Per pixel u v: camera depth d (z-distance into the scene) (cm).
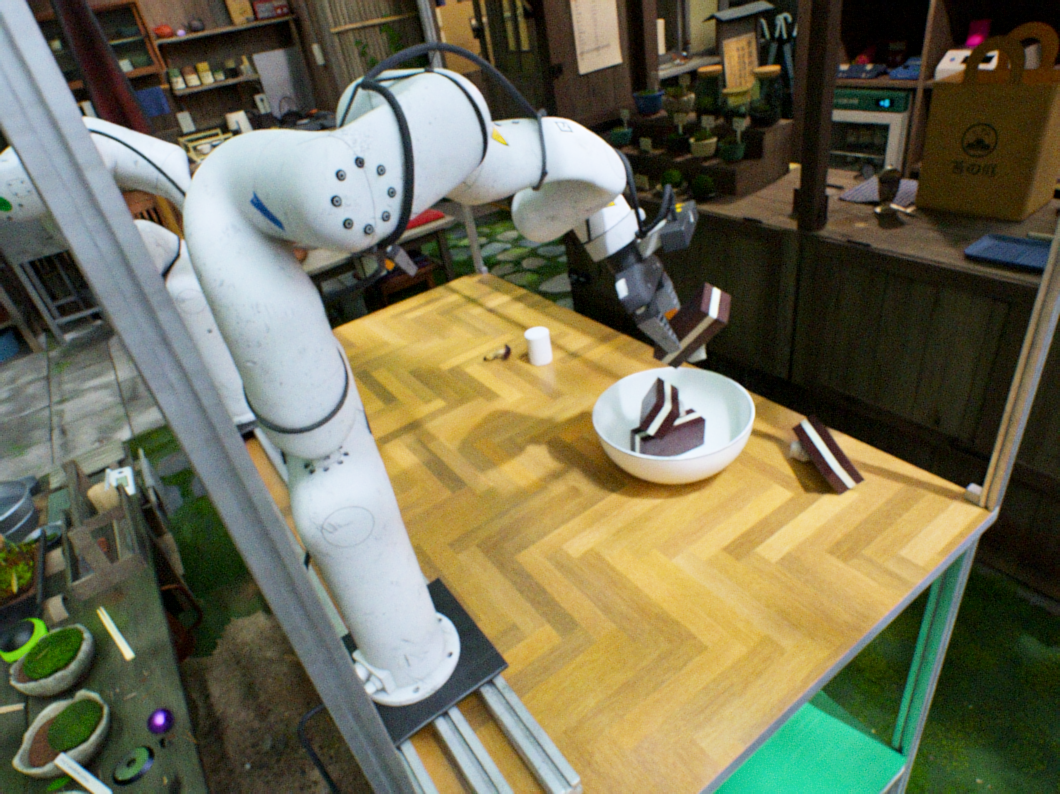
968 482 172.0
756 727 70.4
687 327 86.6
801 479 100.5
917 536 88.1
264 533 27.8
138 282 21.3
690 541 93.6
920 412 172.0
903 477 97.6
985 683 153.8
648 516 99.0
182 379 23.6
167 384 23.0
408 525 105.6
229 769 165.5
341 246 48.0
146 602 148.4
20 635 134.7
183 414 23.6
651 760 69.2
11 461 311.3
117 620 145.2
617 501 102.8
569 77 251.2
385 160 47.6
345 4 494.2
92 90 286.3
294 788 158.9
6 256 390.9
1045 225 160.8
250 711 178.4
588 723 73.6
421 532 103.8
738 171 210.0
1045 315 73.9
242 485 26.0
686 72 441.0
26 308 442.4
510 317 163.8
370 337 166.7
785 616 81.1
